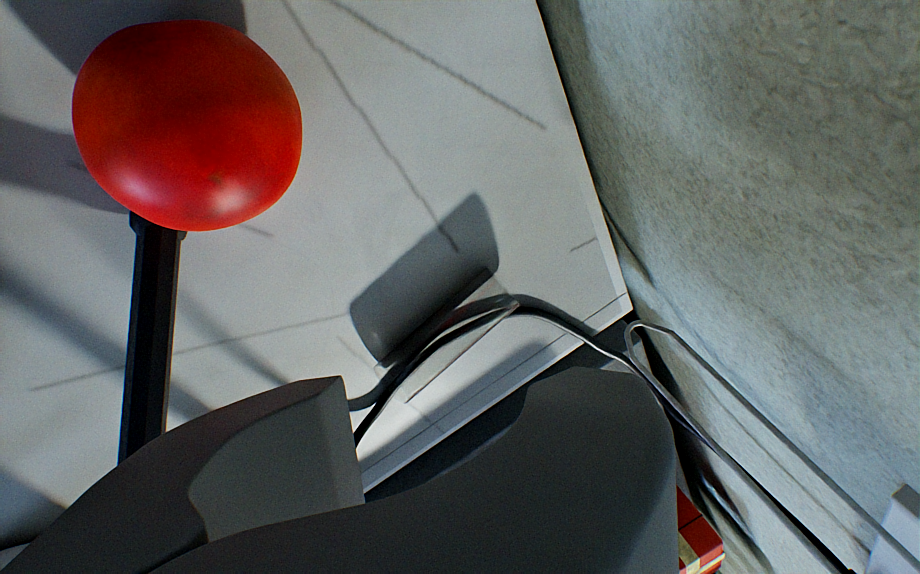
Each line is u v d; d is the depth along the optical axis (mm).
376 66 197
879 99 129
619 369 371
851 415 225
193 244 207
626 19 199
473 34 205
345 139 207
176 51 138
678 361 392
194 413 250
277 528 73
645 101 221
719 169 204
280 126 152
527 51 217
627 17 198
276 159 154
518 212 261
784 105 156
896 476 223
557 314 313
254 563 67
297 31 181
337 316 252
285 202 212
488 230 259
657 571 75
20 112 163
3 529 244
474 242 260
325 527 72
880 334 179
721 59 168
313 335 252
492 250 267
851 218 159
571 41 246
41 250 187
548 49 220
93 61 140
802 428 275
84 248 192
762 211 196
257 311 234
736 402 337
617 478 76
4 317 194
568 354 375
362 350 269
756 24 148
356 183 219
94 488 89
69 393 220
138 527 77
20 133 166
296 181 209
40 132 168
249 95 144
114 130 136
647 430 90
